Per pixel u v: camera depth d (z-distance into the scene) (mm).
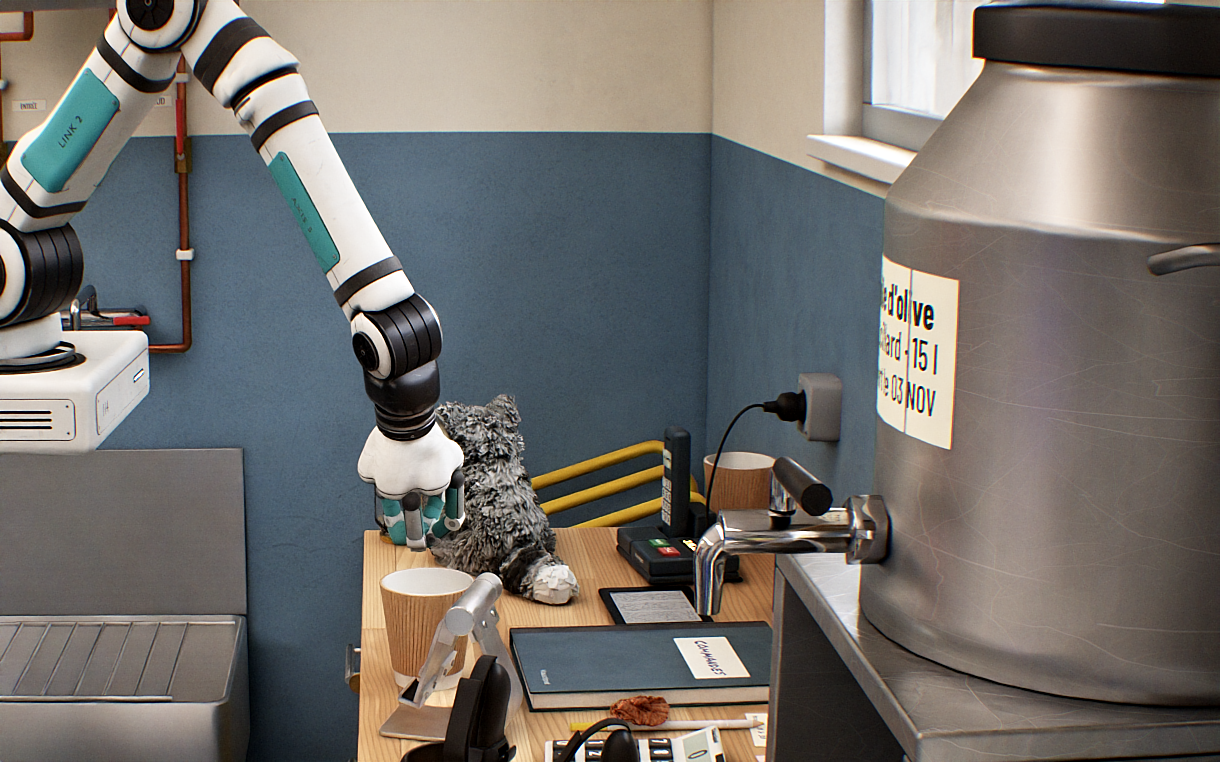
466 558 2430
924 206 823
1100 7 773
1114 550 774
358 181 3227
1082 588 784
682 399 3325
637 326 3292
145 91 1881
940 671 832
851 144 2206
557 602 2305
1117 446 764
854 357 2250
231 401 3320
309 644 3431
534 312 3285
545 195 3235
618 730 1567
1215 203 738
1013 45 807
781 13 2600
